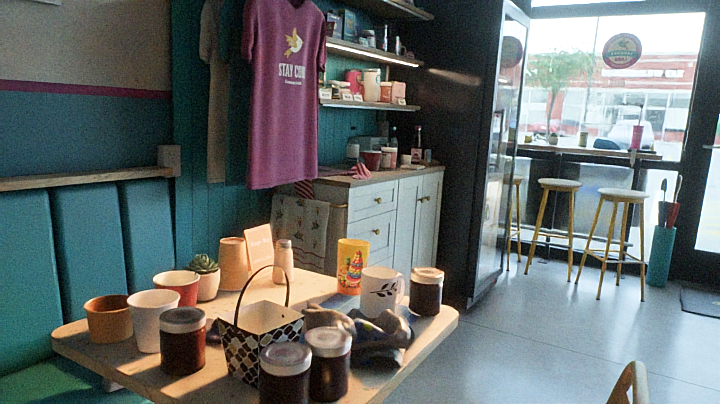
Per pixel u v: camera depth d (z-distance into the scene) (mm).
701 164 3787
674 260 3925
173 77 1778
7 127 1377
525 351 2616
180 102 1817
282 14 1738
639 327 3005
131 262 1646
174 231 1885
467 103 2883
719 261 3805
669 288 3762
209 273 1170
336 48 2350
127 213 1626
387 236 2468
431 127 3019
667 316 3203
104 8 1559
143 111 1726
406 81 3068
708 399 2243
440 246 3088
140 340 887
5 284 1328
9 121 1380
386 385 838
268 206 2310
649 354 2656
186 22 1790
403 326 920
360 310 1103
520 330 2873
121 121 1662
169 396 770
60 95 1485
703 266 3864
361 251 1196
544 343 2721
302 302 1163
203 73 1886
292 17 1784
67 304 1475
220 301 1143
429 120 3020
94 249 1533
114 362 855
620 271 3730
